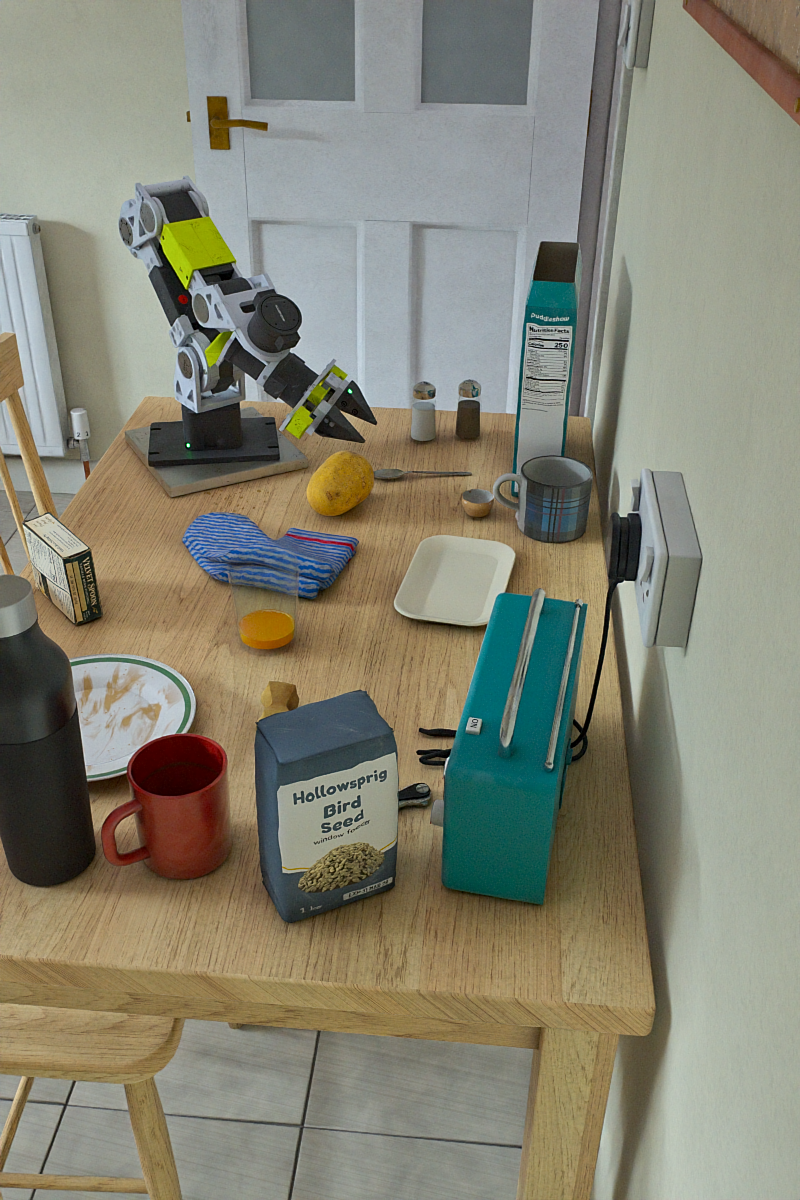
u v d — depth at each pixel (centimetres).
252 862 99.4
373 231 255.0
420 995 88.4
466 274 260.3
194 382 155.3
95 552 142.8
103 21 253.1
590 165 249.0
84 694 118.0
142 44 254.9
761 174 74.1
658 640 90.3
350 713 88.9
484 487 158.6
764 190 73.0
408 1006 89.2
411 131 243.3
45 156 269.9
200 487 156.2
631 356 139.4
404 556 142.8
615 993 88.4
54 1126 160.0
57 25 254.4
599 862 99.8
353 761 87.5
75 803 94.0
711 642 81.0
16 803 91.2
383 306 263.9
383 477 160.3
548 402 148.0
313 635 128.2
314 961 90.6
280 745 85.9
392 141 244.6
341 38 235.9
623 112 160.3
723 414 81.6
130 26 253.2
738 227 80.4
